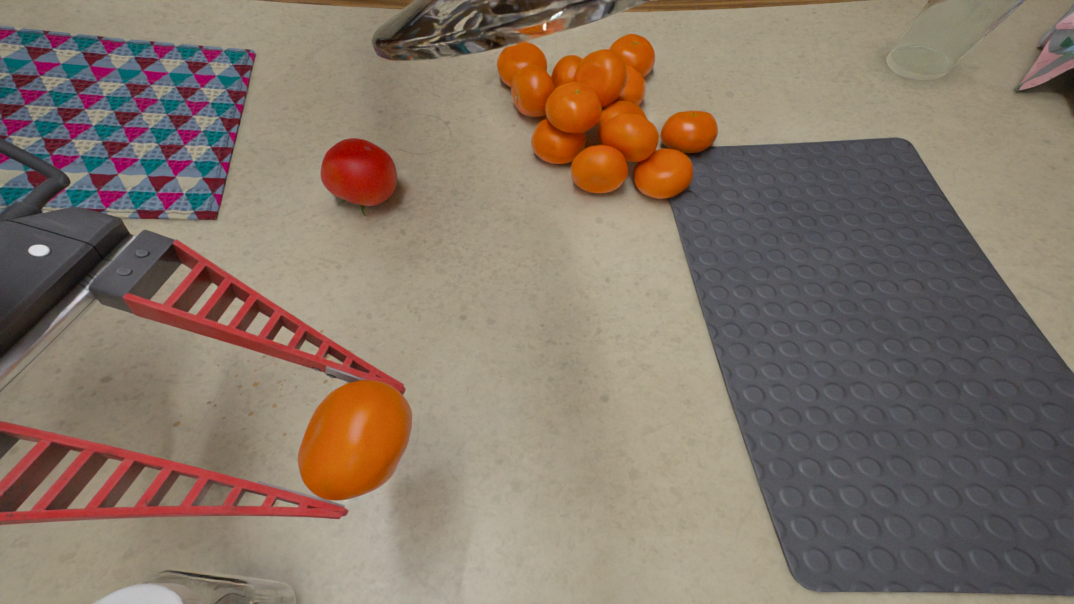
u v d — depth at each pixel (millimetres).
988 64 676
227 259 486
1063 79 664
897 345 475
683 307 488
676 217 537
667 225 536
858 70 668
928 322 489
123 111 561
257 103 587
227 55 616
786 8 725
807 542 390
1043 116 633
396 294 478
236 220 509
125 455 216
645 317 480
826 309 490
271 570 366
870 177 576
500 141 583
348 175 469
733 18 712
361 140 484
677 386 448
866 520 401
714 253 516
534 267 501
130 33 624
